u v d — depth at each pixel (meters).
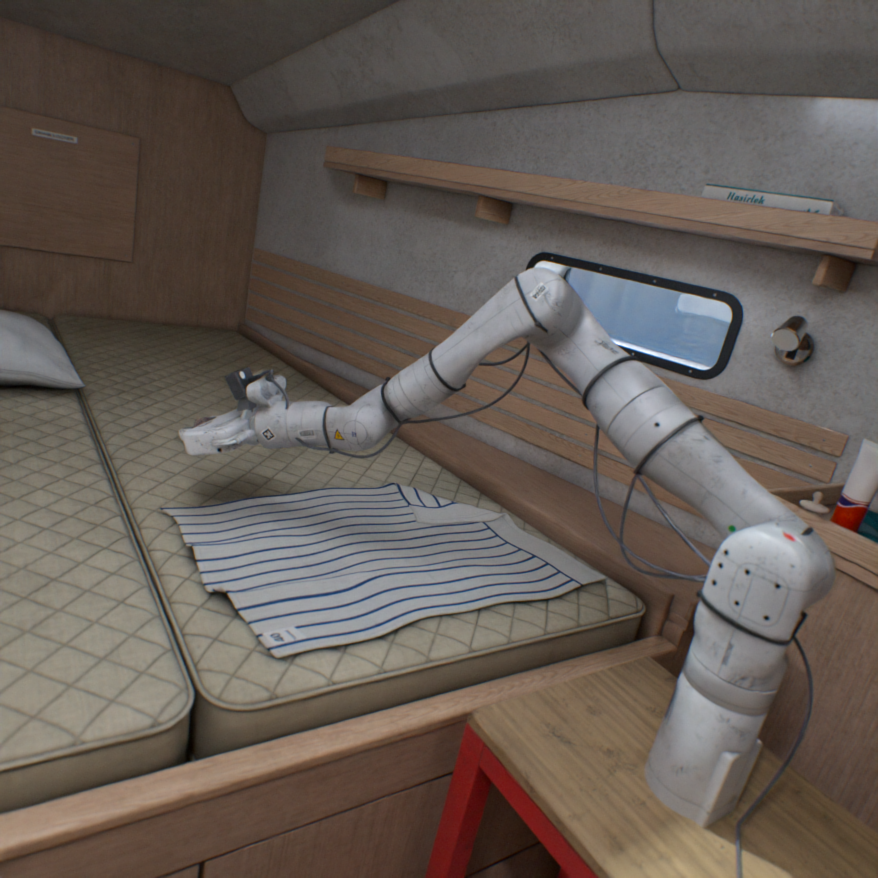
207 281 2.448
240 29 1.867
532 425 1.745
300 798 0.773
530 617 1.013
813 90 1.241
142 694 0.708
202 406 1.623
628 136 1.503
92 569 0.902
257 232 2.466
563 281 0.843
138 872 0.684
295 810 0.775
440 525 1.243
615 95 1.503
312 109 2.080
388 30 1.728
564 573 1.159
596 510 1.529
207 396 1.698
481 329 0.880
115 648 0.769
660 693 0.923
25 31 1.931
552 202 1.479
